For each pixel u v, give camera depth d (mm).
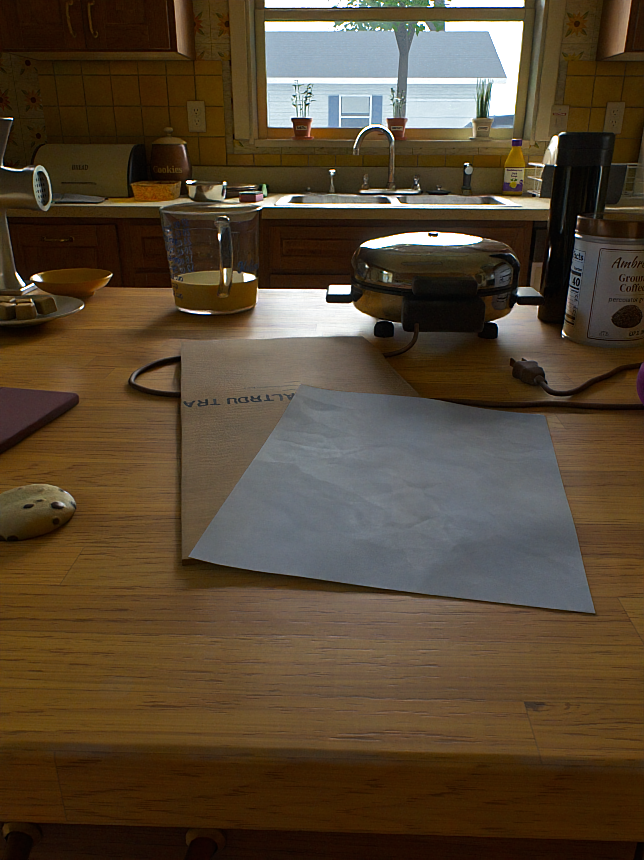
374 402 612
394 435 554
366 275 825
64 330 865
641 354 779
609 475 502
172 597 368
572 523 435
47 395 624
